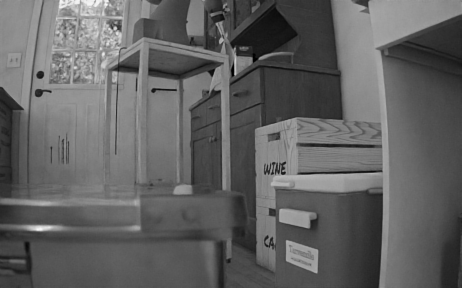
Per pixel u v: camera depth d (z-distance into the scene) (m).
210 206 0.270
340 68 1.773
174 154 2.797
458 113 0.799
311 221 0.888
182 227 0.261
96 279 0.257
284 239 1.015
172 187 0.506
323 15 1.781
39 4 2.450
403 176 0.712
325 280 0.817
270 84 1.636
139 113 1.266
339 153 1.229
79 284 0.253
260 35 2.136
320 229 0.849
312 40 1.745
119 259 0.263
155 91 2.768
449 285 0.767
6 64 2.368
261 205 1.423
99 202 0.253
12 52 2.386
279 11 1.707
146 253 0.268
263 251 1.398
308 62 1.727
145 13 2.751
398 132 0.713
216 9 2.027
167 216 0.260
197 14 2.917
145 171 1.260
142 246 0.268
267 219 1.372
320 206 0.853
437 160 0.756
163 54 1.443
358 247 0.788
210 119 2.305
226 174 1.488
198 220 0.265
